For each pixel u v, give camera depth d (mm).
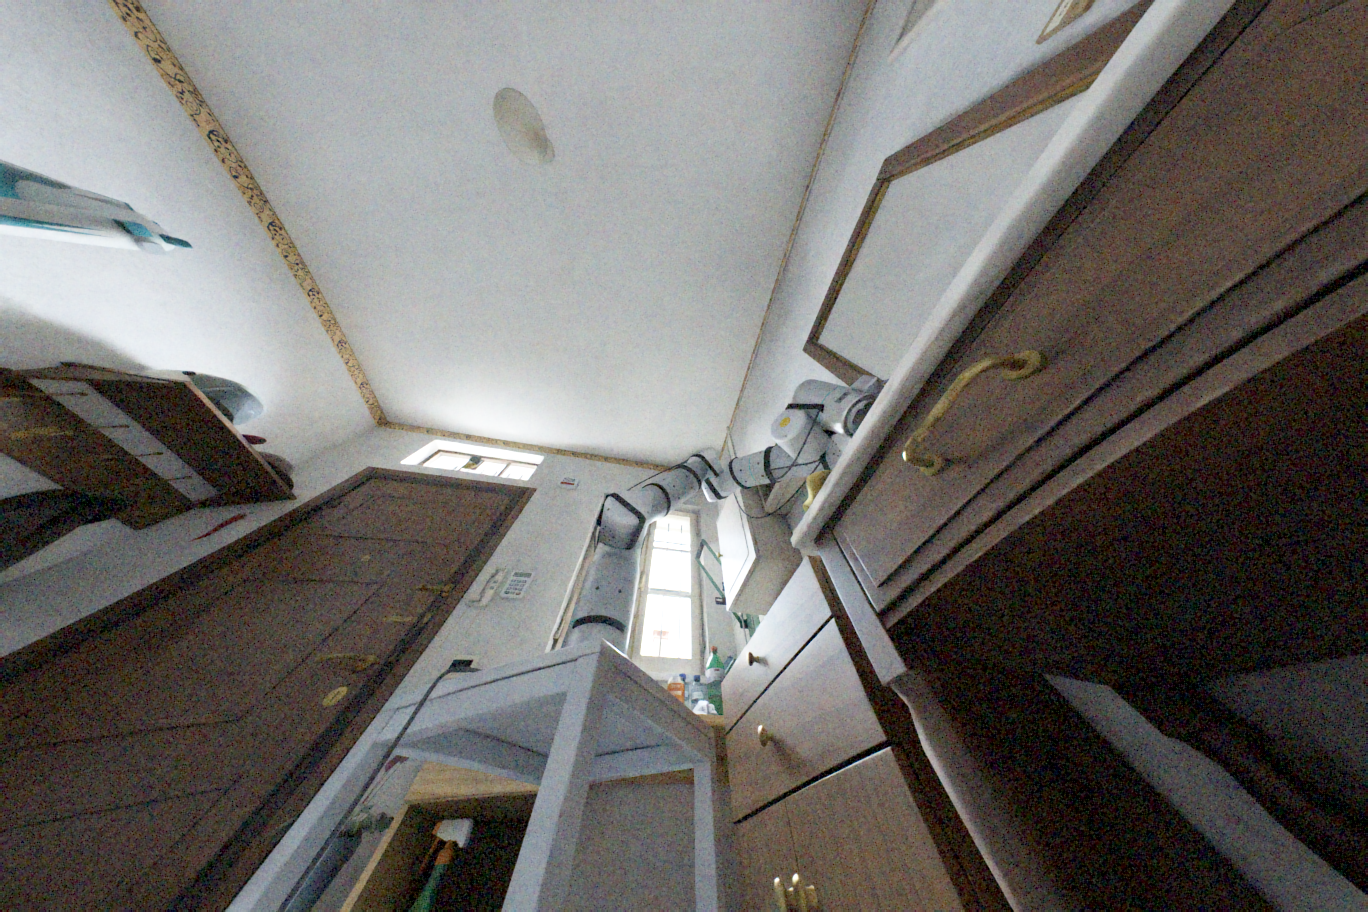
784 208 1721
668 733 422
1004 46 702
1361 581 239
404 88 1509
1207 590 252
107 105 1396
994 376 238
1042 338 216
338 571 1490
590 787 1089
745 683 691
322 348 2000
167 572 1420
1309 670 314
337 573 1482
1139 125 207
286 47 1480
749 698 659
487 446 2470
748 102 1510
